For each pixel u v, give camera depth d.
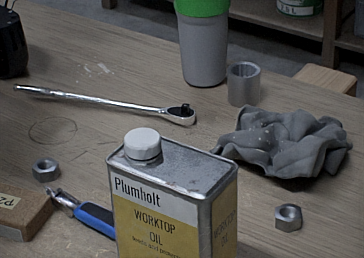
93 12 3.023
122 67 1.224
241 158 0.984
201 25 1.097
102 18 2.976
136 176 0.716
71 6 3.077
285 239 0.889
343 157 0.968
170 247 0.739
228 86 1.113
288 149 0.932
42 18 1.381
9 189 0.940
